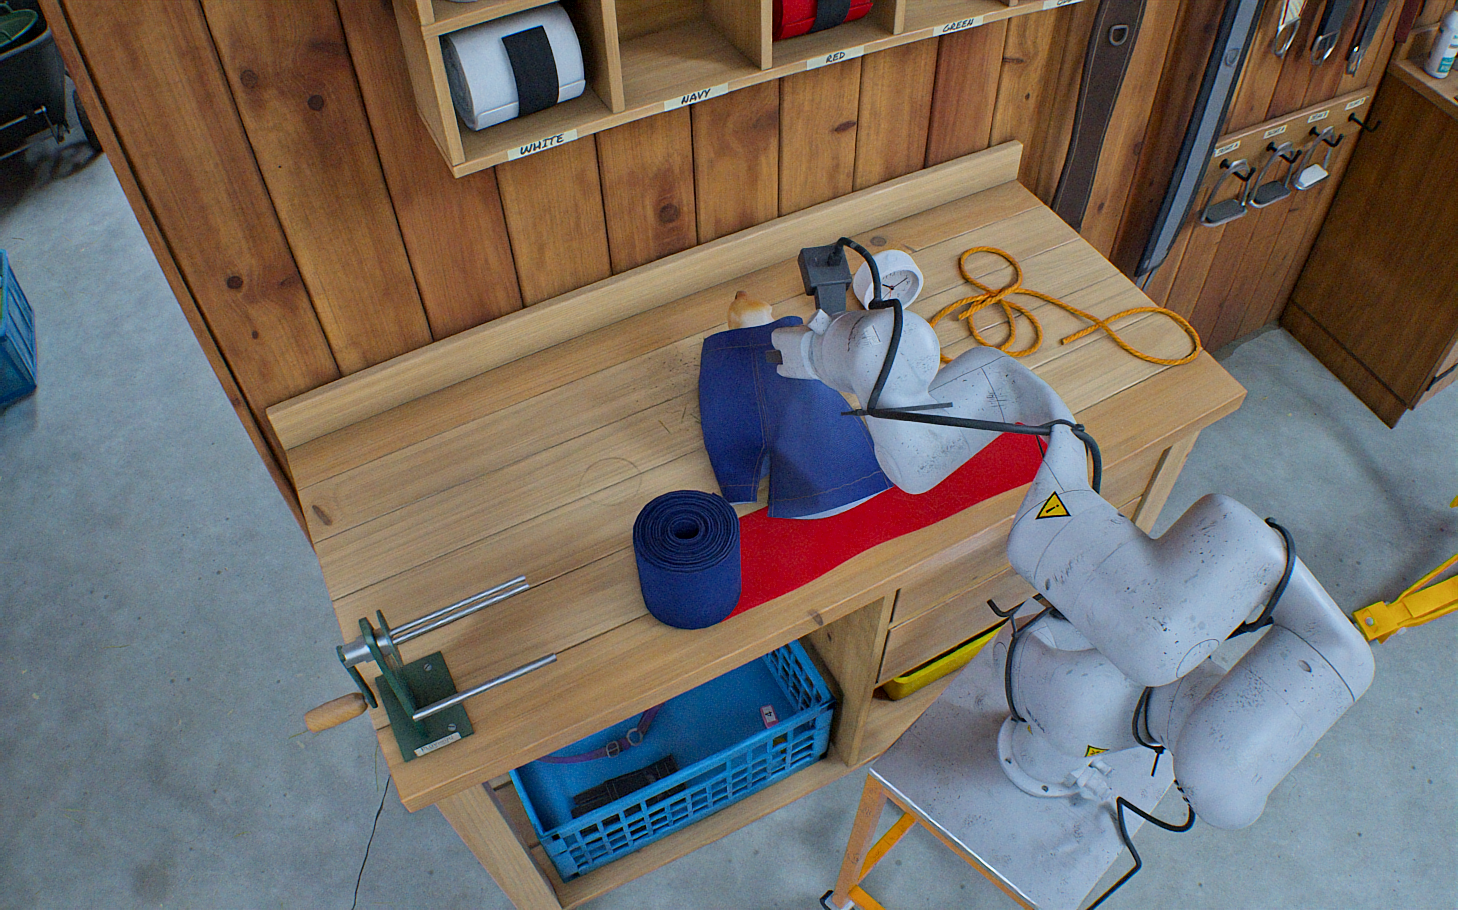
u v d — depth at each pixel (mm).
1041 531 727
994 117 1552
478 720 1076
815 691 1663
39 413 2584
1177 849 1769
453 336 1349
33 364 2666
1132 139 1754
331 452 1320
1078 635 937
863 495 1184
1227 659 2019
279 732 1988
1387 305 2274
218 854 1815
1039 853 1102
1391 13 1873
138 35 886
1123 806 1131
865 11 1131
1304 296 2525
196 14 903
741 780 1744
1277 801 1809
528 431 1332
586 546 1217
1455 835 1714
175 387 2624
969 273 1499
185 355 2701
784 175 1436
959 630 1524
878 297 918
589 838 1537
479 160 1014
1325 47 1729
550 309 1378
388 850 1830
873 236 1557
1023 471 1264
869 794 1233
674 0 1145
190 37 916
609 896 1774
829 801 1880
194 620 2160
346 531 1239
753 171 1404
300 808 1882
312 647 2116
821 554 1198
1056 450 763
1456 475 2290
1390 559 2147
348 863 1812
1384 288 2265
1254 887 1704
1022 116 1576
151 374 2660
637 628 1145
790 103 1348
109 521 2340
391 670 978
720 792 1731
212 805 1881
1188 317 2353
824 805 1875
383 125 1096
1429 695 1919
